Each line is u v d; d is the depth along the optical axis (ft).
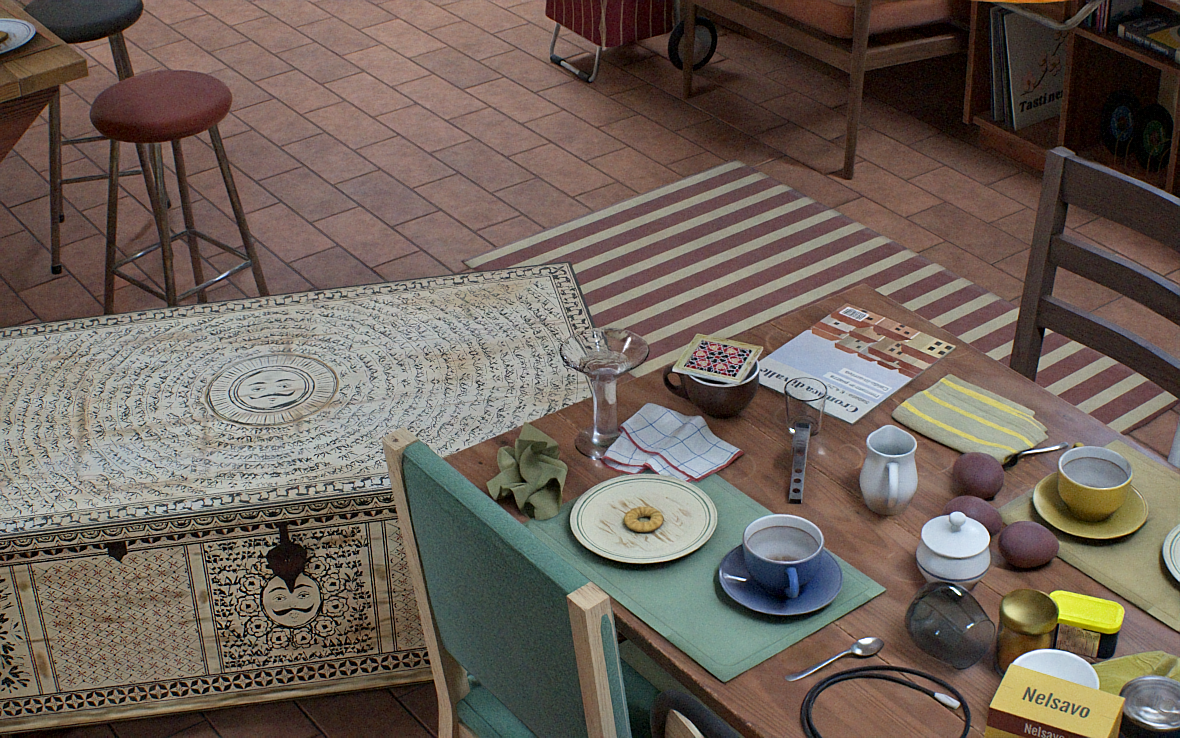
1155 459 8.563
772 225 15.682
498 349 11.082
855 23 15.702
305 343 11.174
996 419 8.775
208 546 9.943
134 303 14.828
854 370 9.214
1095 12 15.383
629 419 8.816
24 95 11.268
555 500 8.307
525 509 8.260
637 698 8.585
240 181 16.586
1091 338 9.941
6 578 9.801
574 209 16.011
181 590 10.056
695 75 18.327
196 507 9.820
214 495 9.907
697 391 8.797
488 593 7.597
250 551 10.011
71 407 10.634
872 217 15.826
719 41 19.039
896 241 15.472
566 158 16.832
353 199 16.249
